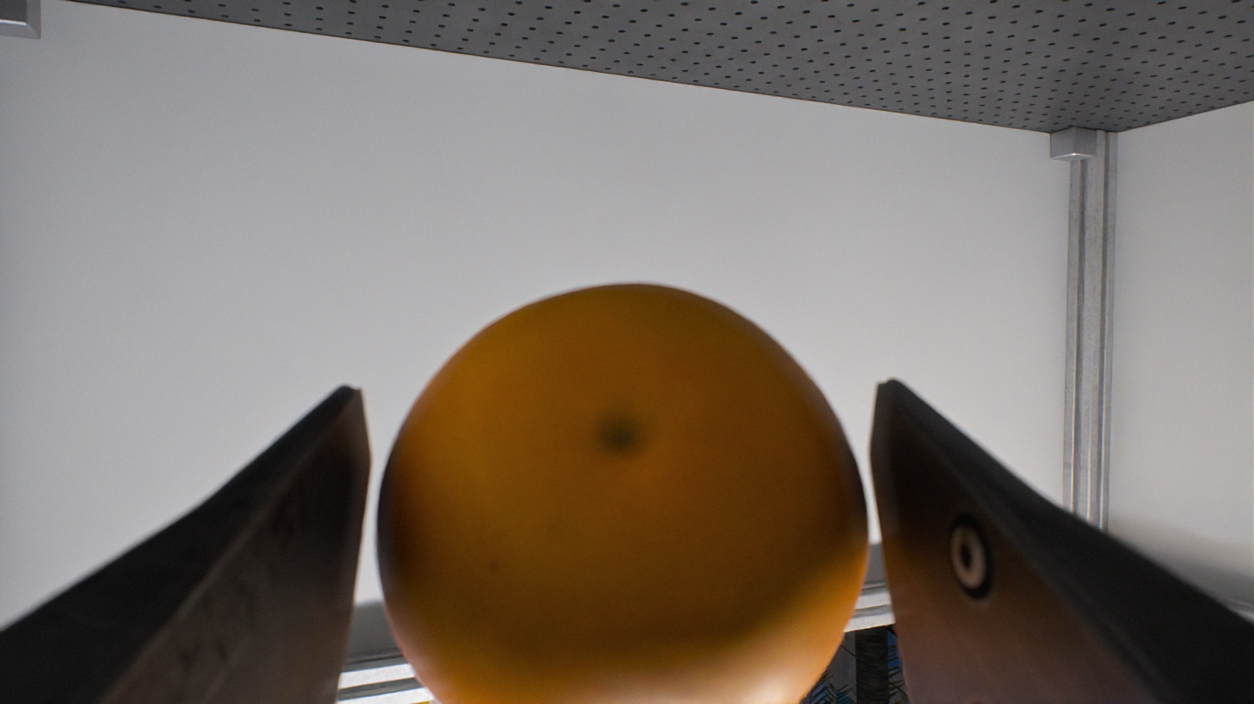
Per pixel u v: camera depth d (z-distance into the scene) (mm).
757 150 895
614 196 832
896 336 976
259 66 703
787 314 916
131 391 674
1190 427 970
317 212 724
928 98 908
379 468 751
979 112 965
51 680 54
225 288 698
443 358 771
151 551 67
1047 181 1063
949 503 80
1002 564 70
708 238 875
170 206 680
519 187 794
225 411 701
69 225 654
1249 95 886
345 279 735
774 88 874
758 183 897
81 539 663
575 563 76
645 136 843
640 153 842
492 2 647
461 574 80
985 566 73
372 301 745
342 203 732
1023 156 1046
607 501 77
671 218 857
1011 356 1048
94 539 667
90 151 658
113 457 670
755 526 79
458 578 80
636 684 78
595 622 76
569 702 80
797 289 920
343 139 731
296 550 81
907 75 825
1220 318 938
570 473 79
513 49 757
